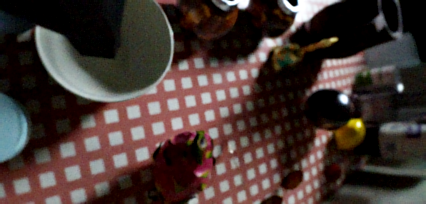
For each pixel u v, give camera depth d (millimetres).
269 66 433
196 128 337
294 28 489
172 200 257
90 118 266
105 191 264
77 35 50
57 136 245
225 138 361
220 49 378
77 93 203
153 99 309
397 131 471
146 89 237
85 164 257
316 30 458
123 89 265
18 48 233
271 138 412
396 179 462
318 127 426
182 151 229
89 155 261
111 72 278
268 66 431
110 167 271
